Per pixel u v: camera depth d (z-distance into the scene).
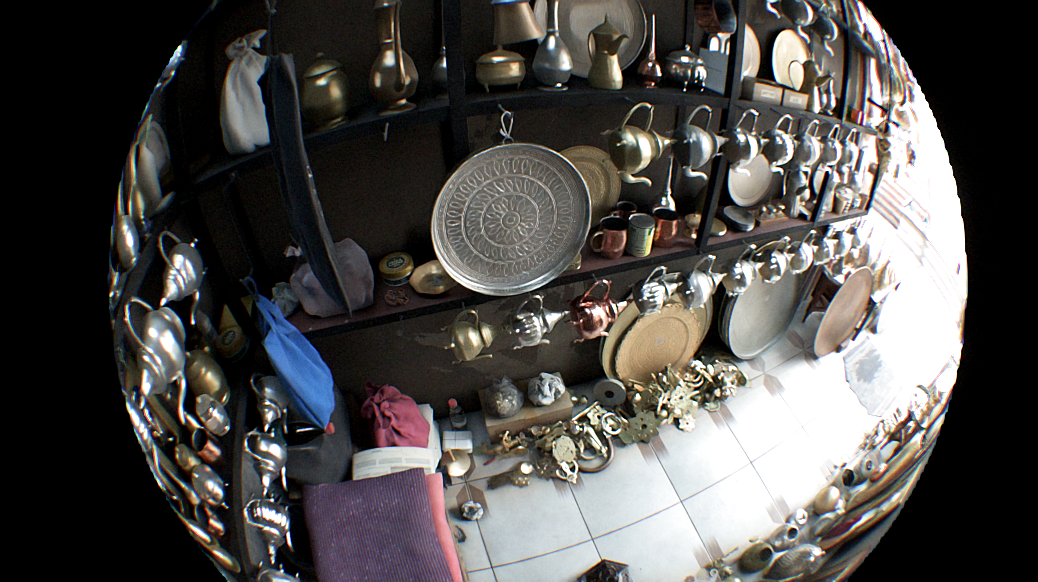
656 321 1.626
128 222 0.287
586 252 1.130
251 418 0.965
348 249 0.882
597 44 0.737
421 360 1.389
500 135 0.963
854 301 1.685
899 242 2.908
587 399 1.749
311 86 0.572
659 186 1.229
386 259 1.041
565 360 1.662
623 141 0.725
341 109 0.634
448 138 0.918
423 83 0.809
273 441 0.673
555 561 1.161
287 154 0.434
